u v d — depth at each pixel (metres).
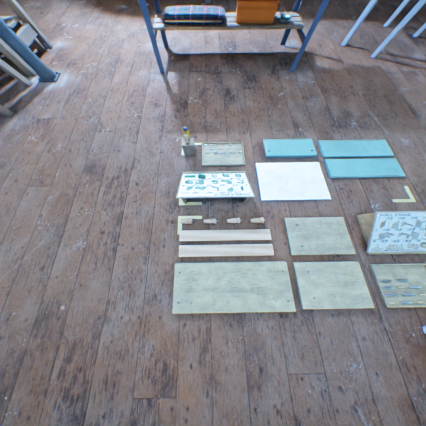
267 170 0.930
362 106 1.143
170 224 0.822
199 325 0.662
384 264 0.736
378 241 0.746
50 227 0.817
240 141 1.025
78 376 0.603
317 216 0.837
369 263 0.750
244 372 0.606
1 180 0.921
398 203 0.863
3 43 1.076
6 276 0.732
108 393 0.586
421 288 0.706
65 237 0.798
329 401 0.577
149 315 0.675
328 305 0.672
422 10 1.679
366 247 0.777
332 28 1.545
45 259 0.760
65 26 1.569
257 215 0.839
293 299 0.675
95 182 0.915
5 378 0.601
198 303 0.670
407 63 1.333
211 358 0.623
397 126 1.071
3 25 0.944
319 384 0.594
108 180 0.920
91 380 0.599
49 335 0.650
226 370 0.608
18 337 0.648
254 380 0.598
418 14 1.646
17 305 0.689
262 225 0.819
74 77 1.272
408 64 1.327
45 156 0.984
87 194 0.887
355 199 0.872
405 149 0.999
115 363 0.617
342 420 0.558
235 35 1.502
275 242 0.787
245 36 1.495
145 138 1.036
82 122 1.090
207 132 1.054
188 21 1.126
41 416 0.564
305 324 0.662
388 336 0.647
